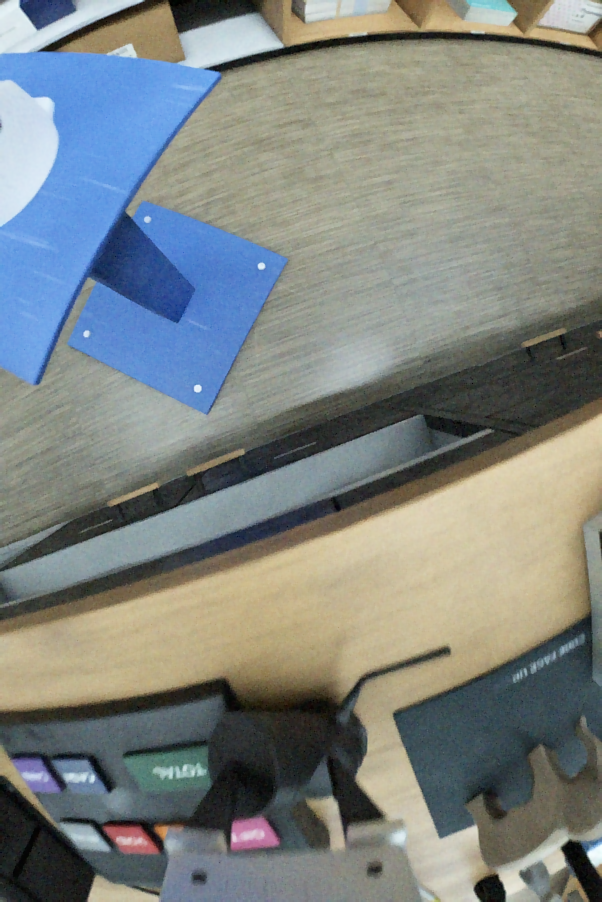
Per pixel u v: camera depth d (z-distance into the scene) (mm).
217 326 1117
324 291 1122
